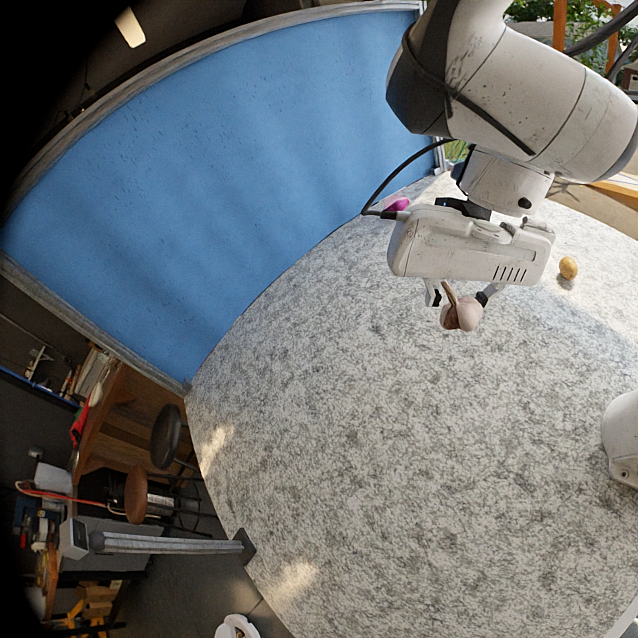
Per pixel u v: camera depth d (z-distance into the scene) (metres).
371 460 0.405
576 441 0.412
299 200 0.540
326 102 0.377
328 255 0.649
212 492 0.353
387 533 0.353
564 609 0.291
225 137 0.245
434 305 0.328
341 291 0.576
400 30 0.307
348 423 0.433
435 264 0.273
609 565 0.318
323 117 0.408
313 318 0.544
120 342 0.230
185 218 0.283
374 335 0.512
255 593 0.804
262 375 0.482
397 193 0.790
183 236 0.302
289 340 0.520
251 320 0.563
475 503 0.375
